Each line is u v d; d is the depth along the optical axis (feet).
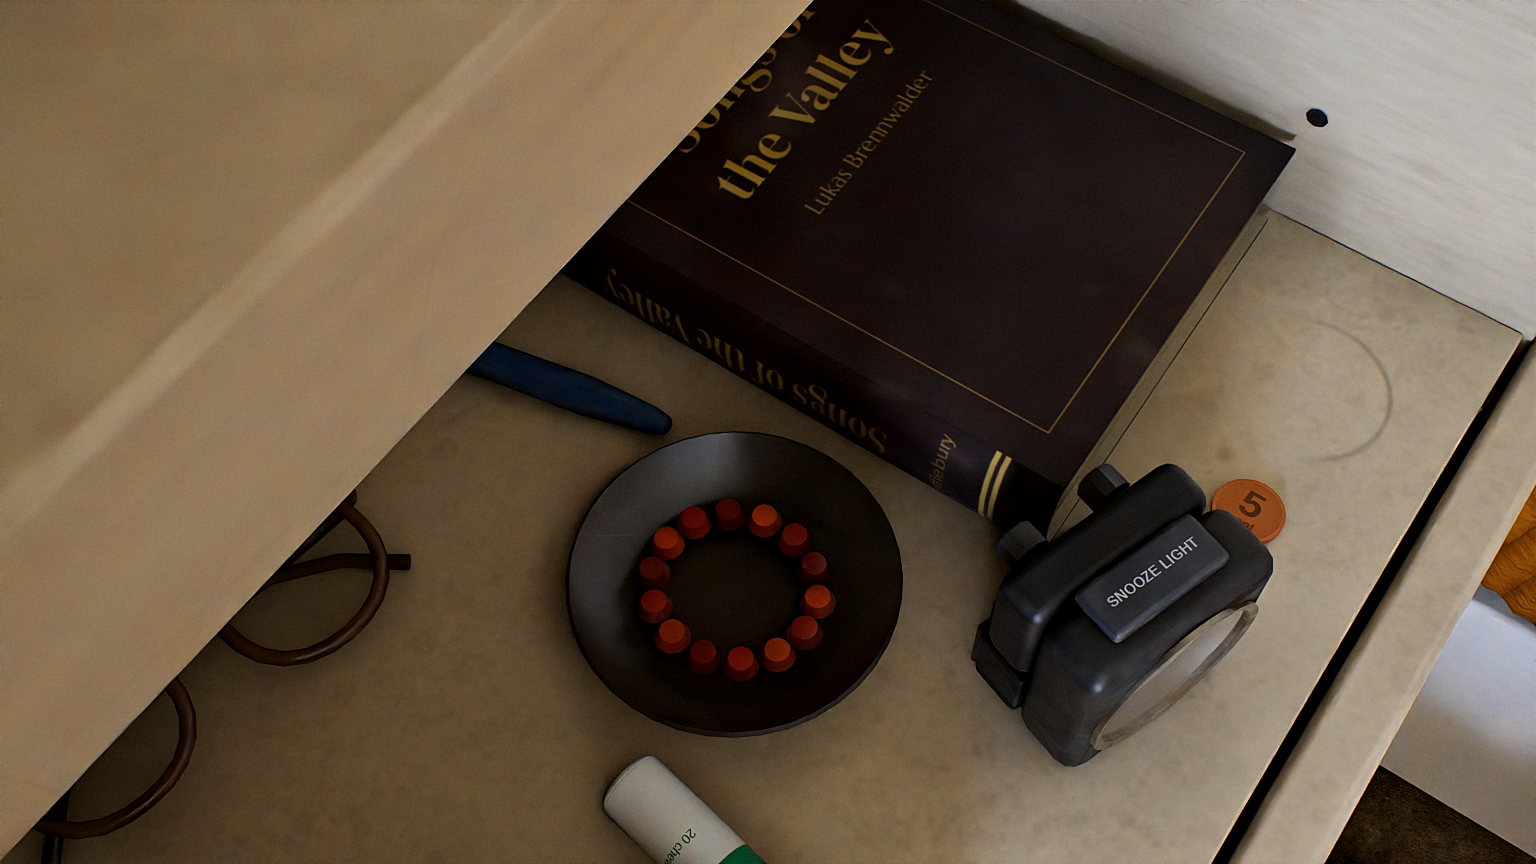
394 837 1.479
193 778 1.509
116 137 0.232
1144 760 1.504
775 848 1.469
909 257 1.638
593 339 1.737
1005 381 1.566
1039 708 1.436
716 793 1.494
